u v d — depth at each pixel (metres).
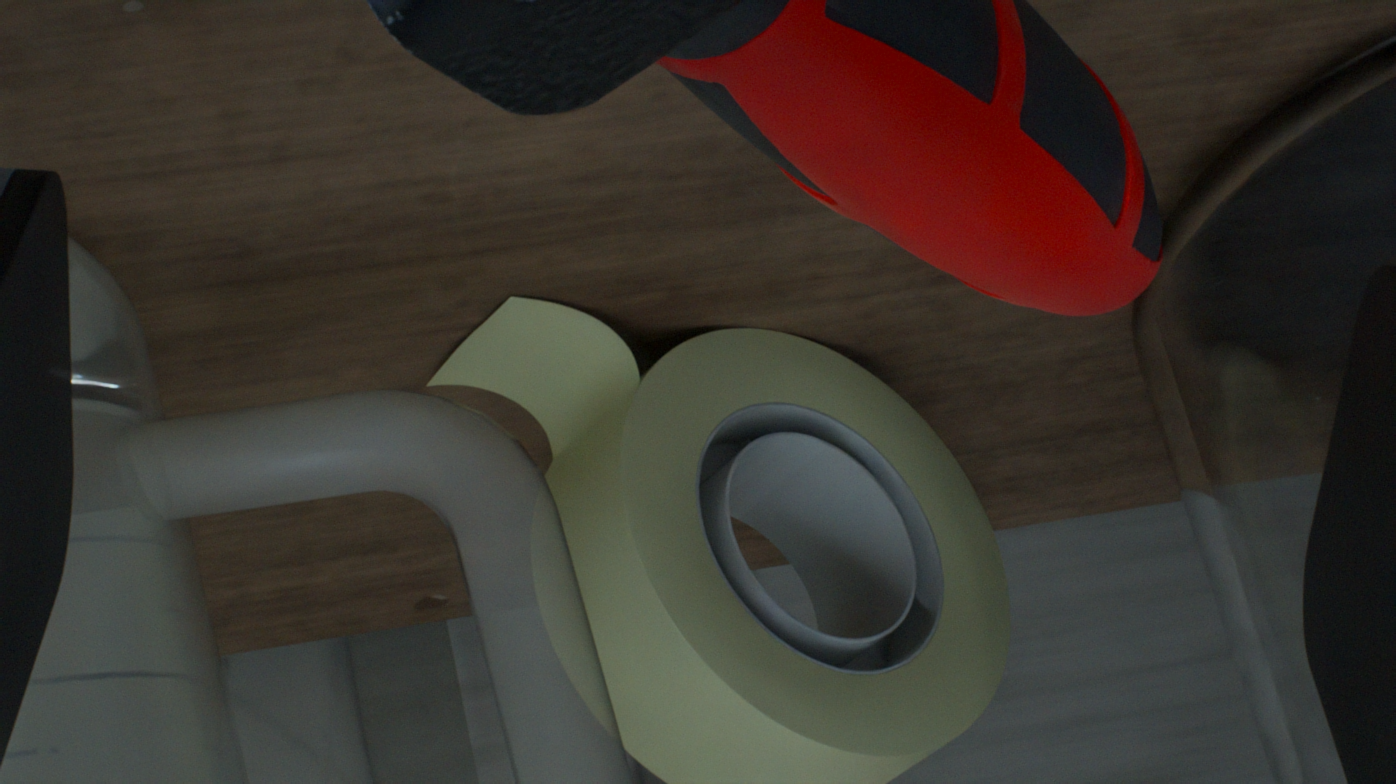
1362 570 0.138
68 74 0.273
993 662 0.344
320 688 0.403
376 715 0.405
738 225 0.326
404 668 0.408
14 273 0.125
